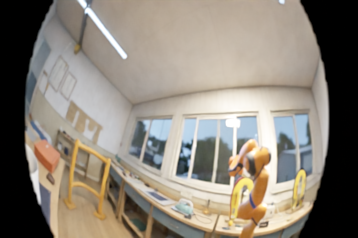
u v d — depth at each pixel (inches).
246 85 67.18
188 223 33.23
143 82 104.71
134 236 44.72
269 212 22.33
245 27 36.23
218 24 42.77
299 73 24.79
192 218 37.28
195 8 39.82
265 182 12.42
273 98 49.86
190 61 70.30
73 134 69.32
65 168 47.65
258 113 56.36
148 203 47.37
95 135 97.05
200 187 58.63
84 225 21.21
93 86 95.31
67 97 60.94
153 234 47.39
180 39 58.28
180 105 99.09
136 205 74.18
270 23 23.91
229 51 53.10
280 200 23.14
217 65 65.18
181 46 62.35
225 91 78.03
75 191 39.12
